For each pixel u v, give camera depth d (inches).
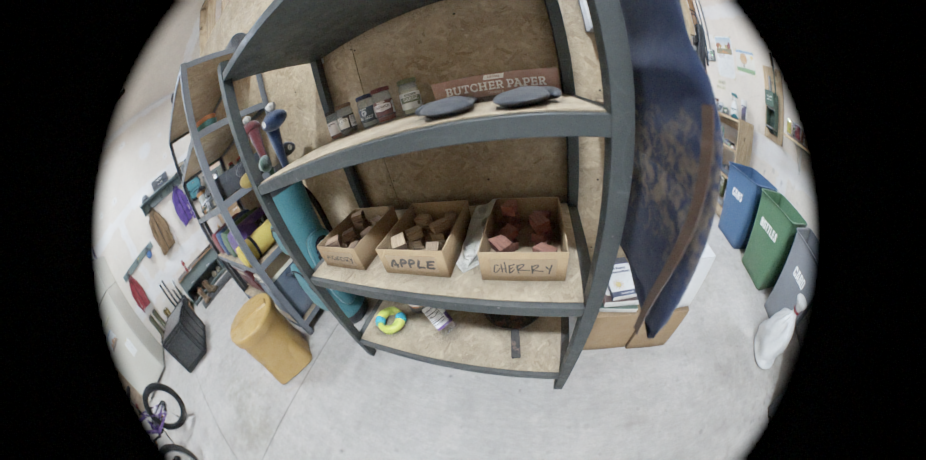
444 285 22.44
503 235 21.32
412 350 33.90
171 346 26.22
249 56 11.63
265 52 13.20
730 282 25.69
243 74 14.24
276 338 33.42
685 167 5.62
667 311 7.20
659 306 8.06
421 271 23.84
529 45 19.97
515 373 27.63
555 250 19.55
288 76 28.61
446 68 24.43
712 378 15.33
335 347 42.84
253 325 29.91
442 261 22.03
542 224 21.23
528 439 23.05
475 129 11.27
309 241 35.43
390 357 39.53
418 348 34.05
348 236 31.04
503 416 27.08
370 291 24.06
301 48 17.77
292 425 26.67
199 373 32.53
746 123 19.55
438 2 18.62
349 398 32.66
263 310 33.03
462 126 11.36
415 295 22.32
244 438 20.57
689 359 21.14
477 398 30.48
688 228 5.26
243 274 53.28
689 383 17.96
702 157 4.01
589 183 28.04
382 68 25.95
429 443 25.17
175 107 16.66
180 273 63.00
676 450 10.56
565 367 23.27
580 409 24.32
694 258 5.51
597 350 31.19
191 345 35.11
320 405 31.19
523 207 26.74
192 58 30.56
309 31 14.57
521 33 19.26
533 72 16.69
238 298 64.74
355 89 28.69
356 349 41.94
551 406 26.33
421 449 24.40
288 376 35.13
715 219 42.24
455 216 27.91
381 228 29.89
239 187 31.27
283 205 30.96
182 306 39.95
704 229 4.88
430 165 33.72
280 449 21.41
